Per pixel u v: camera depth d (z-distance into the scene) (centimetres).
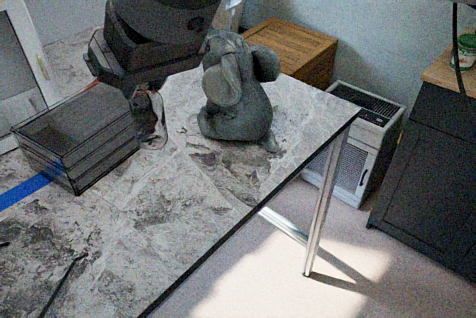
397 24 149.7
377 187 184.8
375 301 145.4
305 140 89.1
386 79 164.2
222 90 79.1
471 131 115.3
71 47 116.8
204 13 31.4
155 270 65.6
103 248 68.5
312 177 181.7
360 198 169.0
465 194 128.4
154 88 46.7
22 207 74.7
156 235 70.5
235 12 169.5
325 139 89.5
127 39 33.9
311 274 152.5
